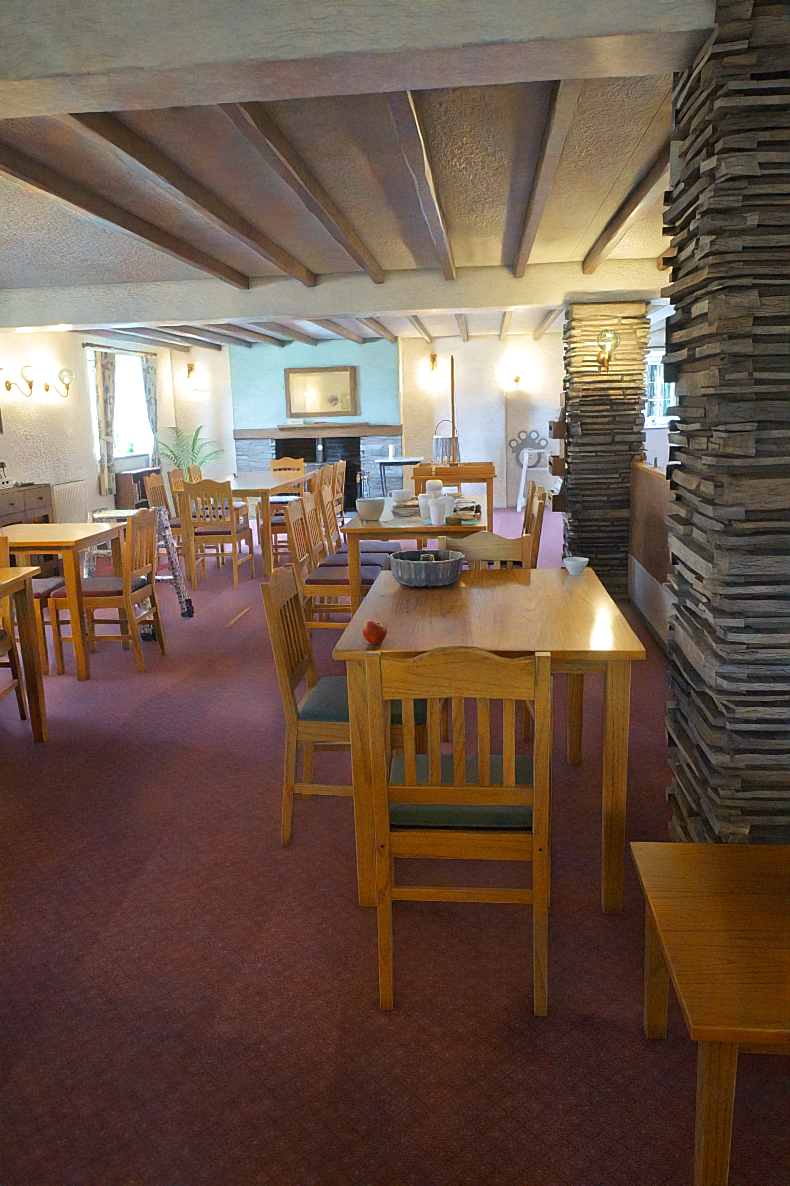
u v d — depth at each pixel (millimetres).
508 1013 1958
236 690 4289
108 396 9251
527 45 1720
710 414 1811
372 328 8816
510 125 2760
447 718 3511
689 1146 1594
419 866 2596
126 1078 1801
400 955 2177
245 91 1919
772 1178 1523
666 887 1676
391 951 1967
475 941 2224
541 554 7859
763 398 1779
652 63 1831
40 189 3045
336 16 1720
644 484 5134
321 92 1940
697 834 2154
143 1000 2039
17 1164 1601
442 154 3057
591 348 5541
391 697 1823
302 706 2780
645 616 5147
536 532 4523
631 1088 1733
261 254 4458
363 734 2284
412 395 11243
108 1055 1867
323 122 2677
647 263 5452
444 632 2356
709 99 1669
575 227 4422
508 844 1916
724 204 1695
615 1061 1805
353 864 2618
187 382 11503
